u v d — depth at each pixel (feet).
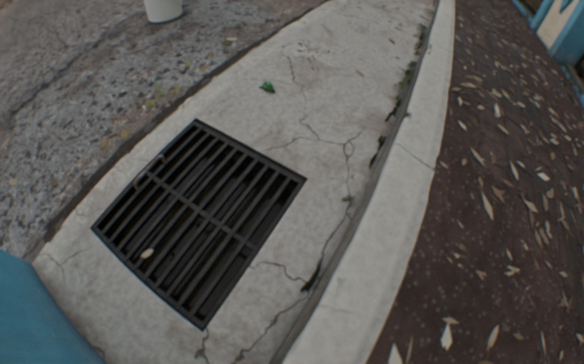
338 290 1.127
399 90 2.976
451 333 0.997
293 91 2.766
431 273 1.171
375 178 1.771
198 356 1.387
